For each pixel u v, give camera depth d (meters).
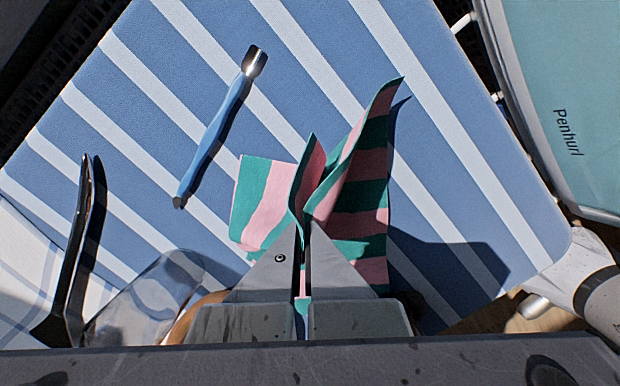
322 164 0.123
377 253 0.183
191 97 0.150
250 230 0.134
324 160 0.125
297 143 0.159
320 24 0.138
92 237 0.178
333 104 0.152
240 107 0.152
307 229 0.092
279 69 0.145
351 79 0.147
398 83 0.133
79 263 0.179
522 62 0.140
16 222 0.173
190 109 0.152
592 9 0.105
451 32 0.143
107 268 0.186
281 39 0.140
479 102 0.152
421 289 0.195
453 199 0.172
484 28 0.150
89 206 0.163
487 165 0.164
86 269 0.185
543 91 0.140
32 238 0.177
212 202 0.171
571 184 0.163
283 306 0.058
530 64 0.137
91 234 0.177
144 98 0.149
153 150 0.159
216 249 0.182
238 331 0.053
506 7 0.132
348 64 0.145
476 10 0.147
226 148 0.159
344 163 0.104
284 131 0.156
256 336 0.052
